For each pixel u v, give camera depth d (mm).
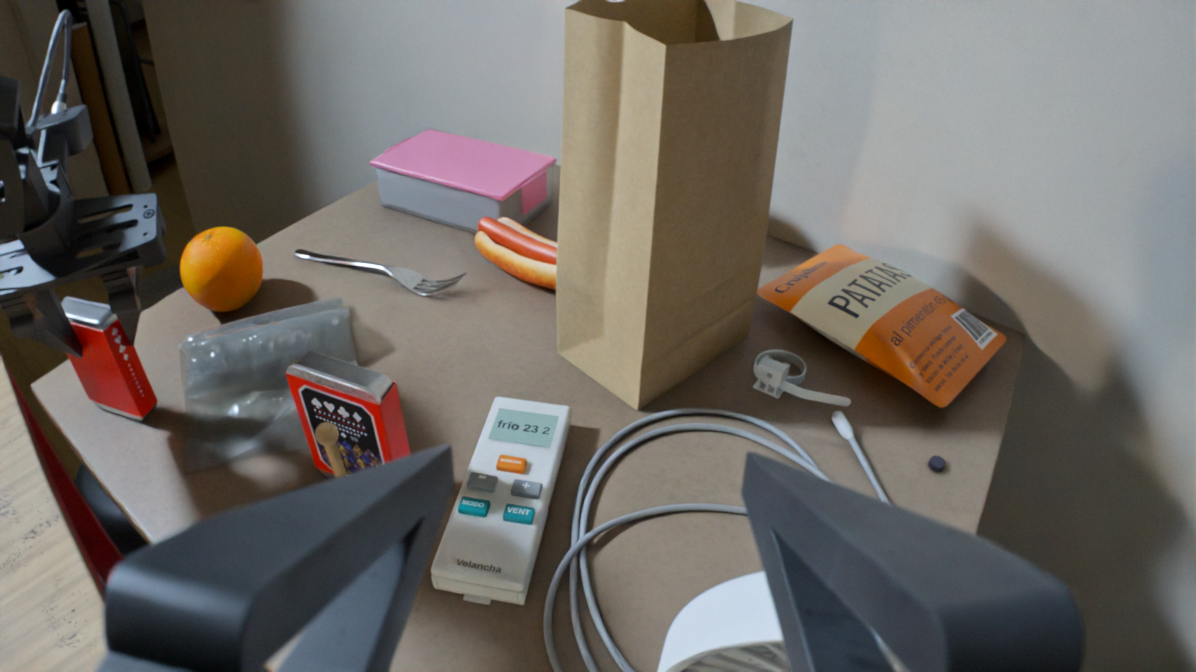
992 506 728
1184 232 471
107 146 2256
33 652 337
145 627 68
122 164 2473
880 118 601
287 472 478
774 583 122
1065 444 636
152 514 440
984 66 518
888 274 599
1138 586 645
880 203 644
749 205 494
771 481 125
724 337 570
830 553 98
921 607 71
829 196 673
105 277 402
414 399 538
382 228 734
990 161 557
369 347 585
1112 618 685
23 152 332
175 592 70
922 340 536
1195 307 490
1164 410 549
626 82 412
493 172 713
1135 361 549
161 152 2568
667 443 507
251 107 1191
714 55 388
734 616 181
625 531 448
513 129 866
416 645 382
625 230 462
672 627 207
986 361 544
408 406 532
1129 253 511
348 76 994
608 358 539
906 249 651
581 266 511
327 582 89
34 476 444
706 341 552
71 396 526
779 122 483
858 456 491
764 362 538
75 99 2040
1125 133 468
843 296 576
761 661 178
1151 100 442
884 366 536
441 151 754
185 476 469
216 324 606
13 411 495
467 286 654
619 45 405
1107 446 605
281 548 84
